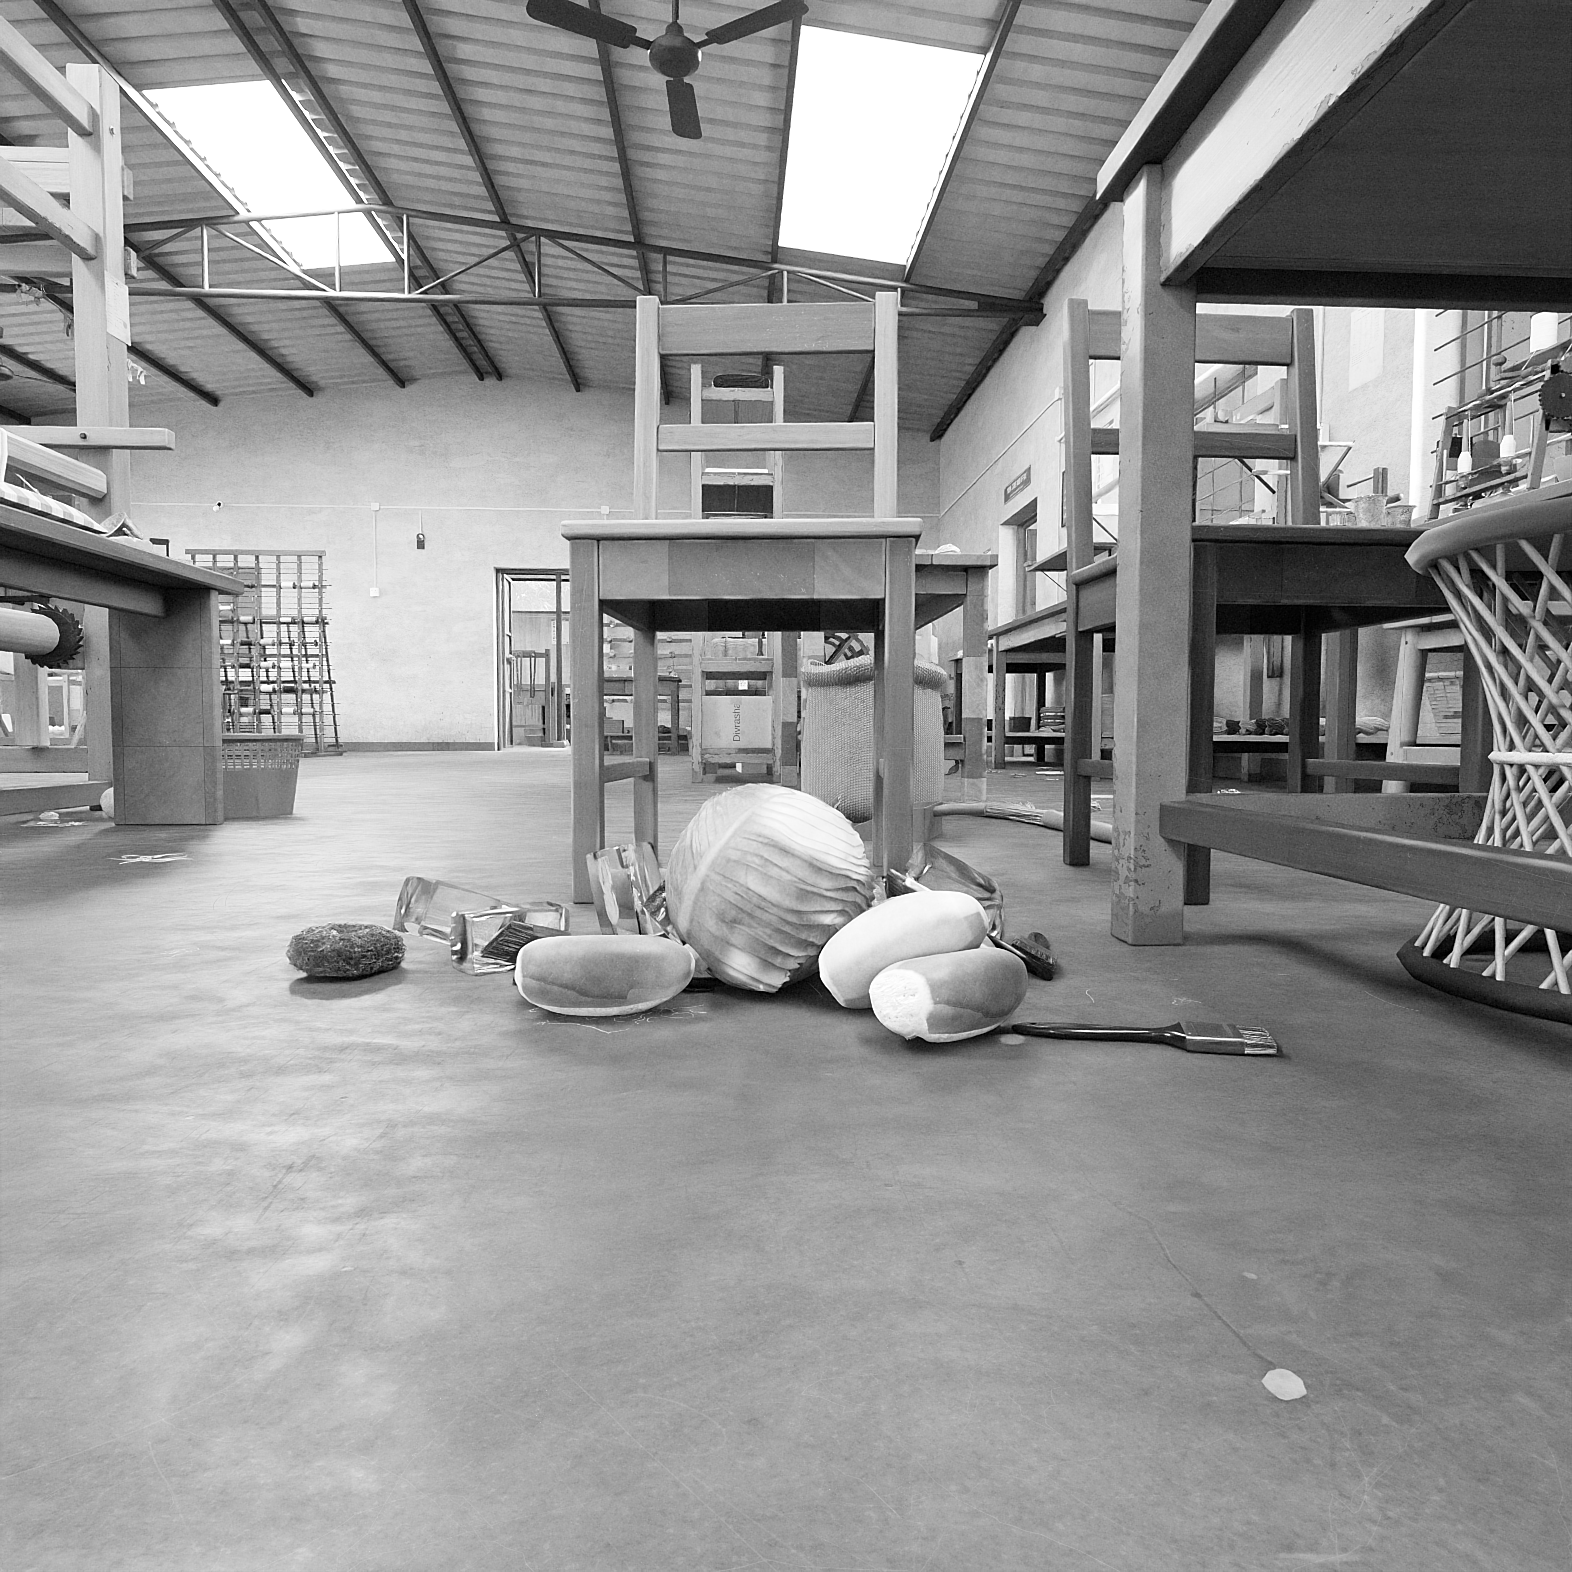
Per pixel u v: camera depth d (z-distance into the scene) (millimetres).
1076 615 1606
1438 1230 430
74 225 2529
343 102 6543
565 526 1213
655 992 739
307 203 7787
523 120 6489
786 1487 283
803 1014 759
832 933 793
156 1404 317
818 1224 434
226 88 6408
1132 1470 289
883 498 1590
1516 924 1126
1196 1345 349
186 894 1313
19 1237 421
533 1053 665
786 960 776
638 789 1616
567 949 729
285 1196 459
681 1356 342
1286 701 4504
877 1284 387
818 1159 500
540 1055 661
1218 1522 270
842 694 2378
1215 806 921
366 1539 264
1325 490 3704
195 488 11401
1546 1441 302
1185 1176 482
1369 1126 544
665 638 11478
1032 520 8947
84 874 1495
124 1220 436
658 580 1228
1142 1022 740
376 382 11444
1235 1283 388
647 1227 431
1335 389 4140
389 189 7587
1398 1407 317
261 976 873
